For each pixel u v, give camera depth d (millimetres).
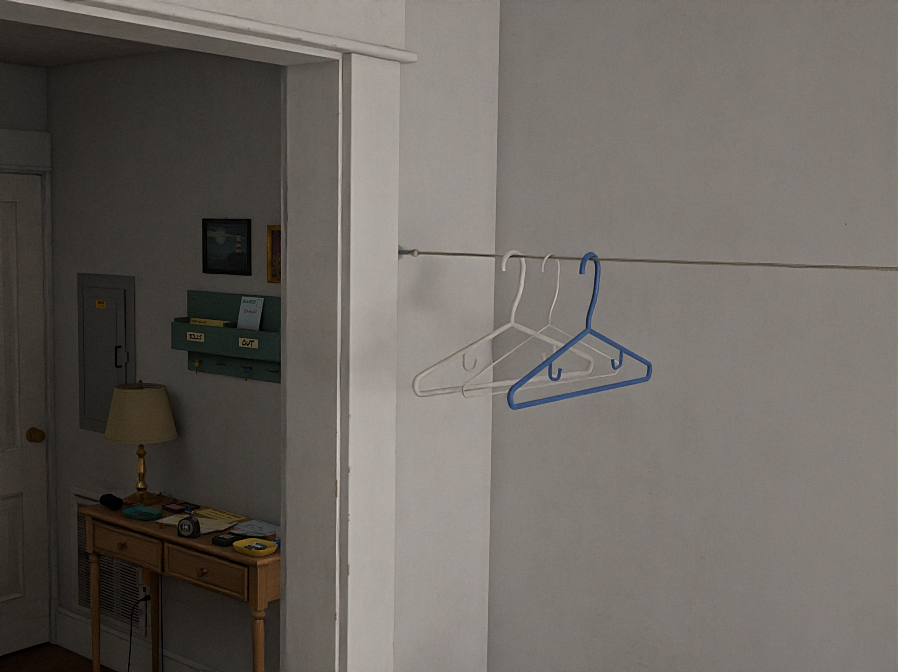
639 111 1868
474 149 2011
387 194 1810
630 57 1873
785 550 1753
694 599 1860
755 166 1745
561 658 2041
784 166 1715
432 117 1916
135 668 4525
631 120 1879
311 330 1814
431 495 1987
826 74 1665
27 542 4786
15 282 4662
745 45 1743
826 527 1709
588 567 1991
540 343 2027
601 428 1955
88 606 4741
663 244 1855
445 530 2025
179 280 4210
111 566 4615
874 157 1628
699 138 1802
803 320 1711
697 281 1820
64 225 4684
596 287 1648
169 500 4235
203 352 4008
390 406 1853
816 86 1676
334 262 1771
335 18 1685
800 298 1712
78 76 4549
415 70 1873
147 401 4083
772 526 1764
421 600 1987
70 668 4637
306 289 1815
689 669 1875
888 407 1638
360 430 1801
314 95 1776
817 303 1696
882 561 1658
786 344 1731
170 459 4317
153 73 4232
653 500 1898
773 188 1728
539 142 2000
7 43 4065
